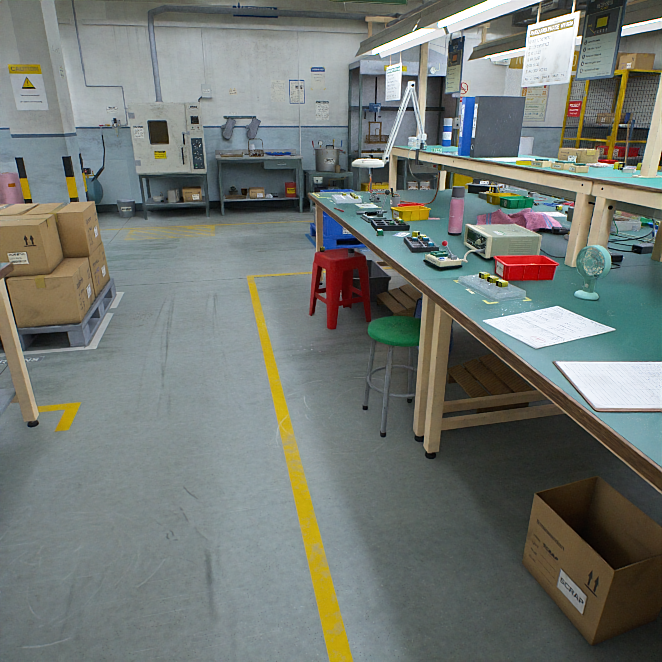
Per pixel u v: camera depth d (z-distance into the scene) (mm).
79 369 2800
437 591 1487
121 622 1389
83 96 6877
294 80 7386
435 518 1762
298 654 1308
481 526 1727
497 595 1474
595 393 1072
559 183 2032
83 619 1395
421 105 3877
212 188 7706
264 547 1640
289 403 2474
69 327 3020
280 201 8007
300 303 3812
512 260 1926
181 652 1311
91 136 7081
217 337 3216
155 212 7498
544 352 1271
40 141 3653
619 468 2014
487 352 3020
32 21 3376
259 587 1498
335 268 3225
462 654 1309
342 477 1964
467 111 2827
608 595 1249
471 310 1548
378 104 7471
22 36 3395
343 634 1360
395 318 2279
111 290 3833
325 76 7462
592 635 1314
